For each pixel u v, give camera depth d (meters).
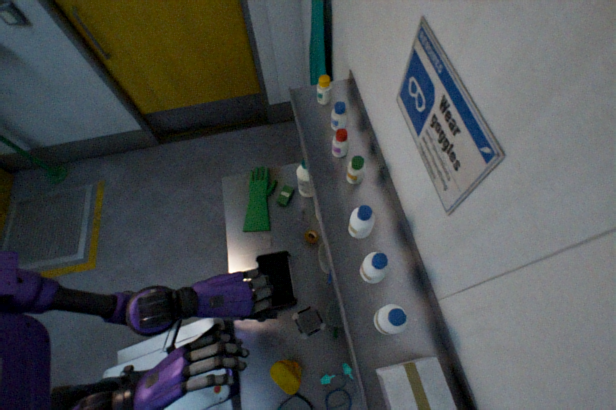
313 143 0.967
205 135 2.759
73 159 2.701
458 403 0.650
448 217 0.579
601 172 0.282
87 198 2.533
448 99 0.495
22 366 0.806
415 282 0.763
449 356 0.688
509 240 0.423
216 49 2.089
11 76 1.931
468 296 0.563
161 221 2.411
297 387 0.941
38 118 2.251
